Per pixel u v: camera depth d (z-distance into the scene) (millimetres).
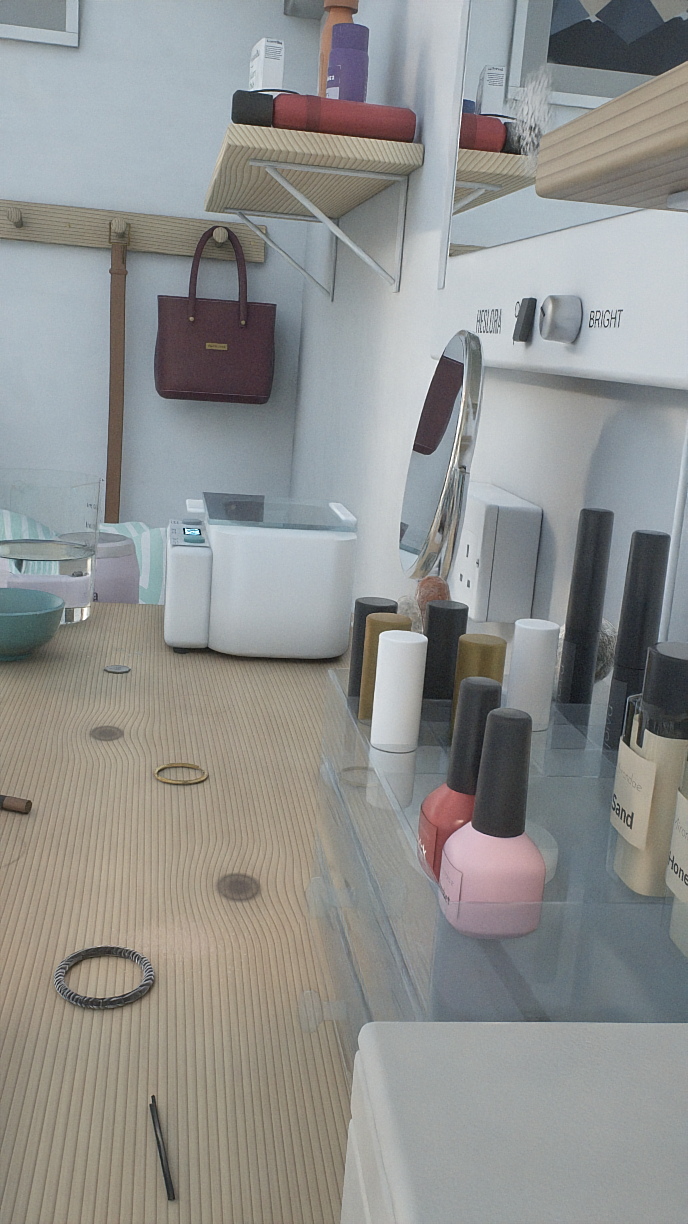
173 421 2369
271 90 1258
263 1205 395
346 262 1796
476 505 851
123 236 2256
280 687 976
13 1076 451
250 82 1363
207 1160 414
